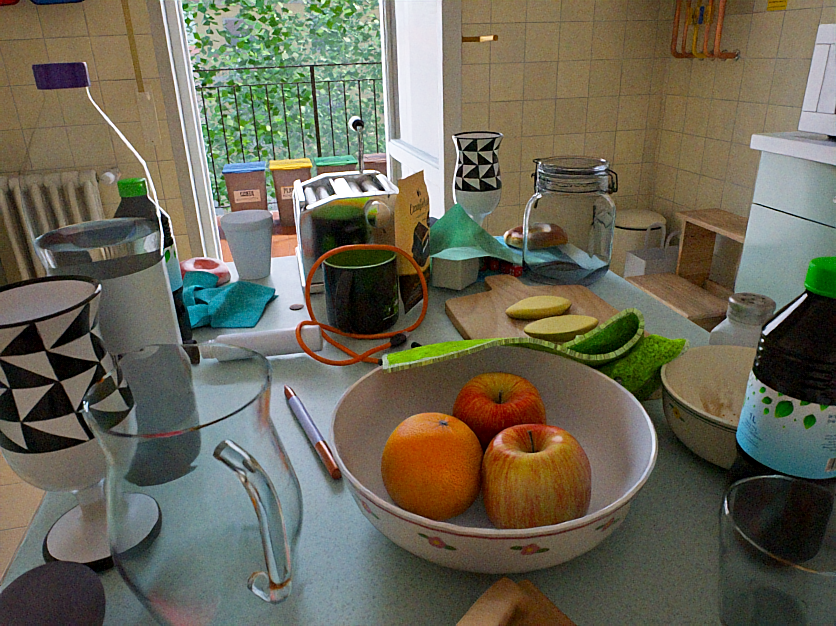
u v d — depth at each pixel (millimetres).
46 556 404
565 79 2514
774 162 1523
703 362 538
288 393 594
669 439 519
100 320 430
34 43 2055
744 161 2209
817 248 1427
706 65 2341
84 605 326
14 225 2180
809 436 342
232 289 807
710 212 2281
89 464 371
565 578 387
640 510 441
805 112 1446
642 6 2465
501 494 386
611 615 360
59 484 370
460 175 971
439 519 412
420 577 392
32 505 1613
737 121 2218
